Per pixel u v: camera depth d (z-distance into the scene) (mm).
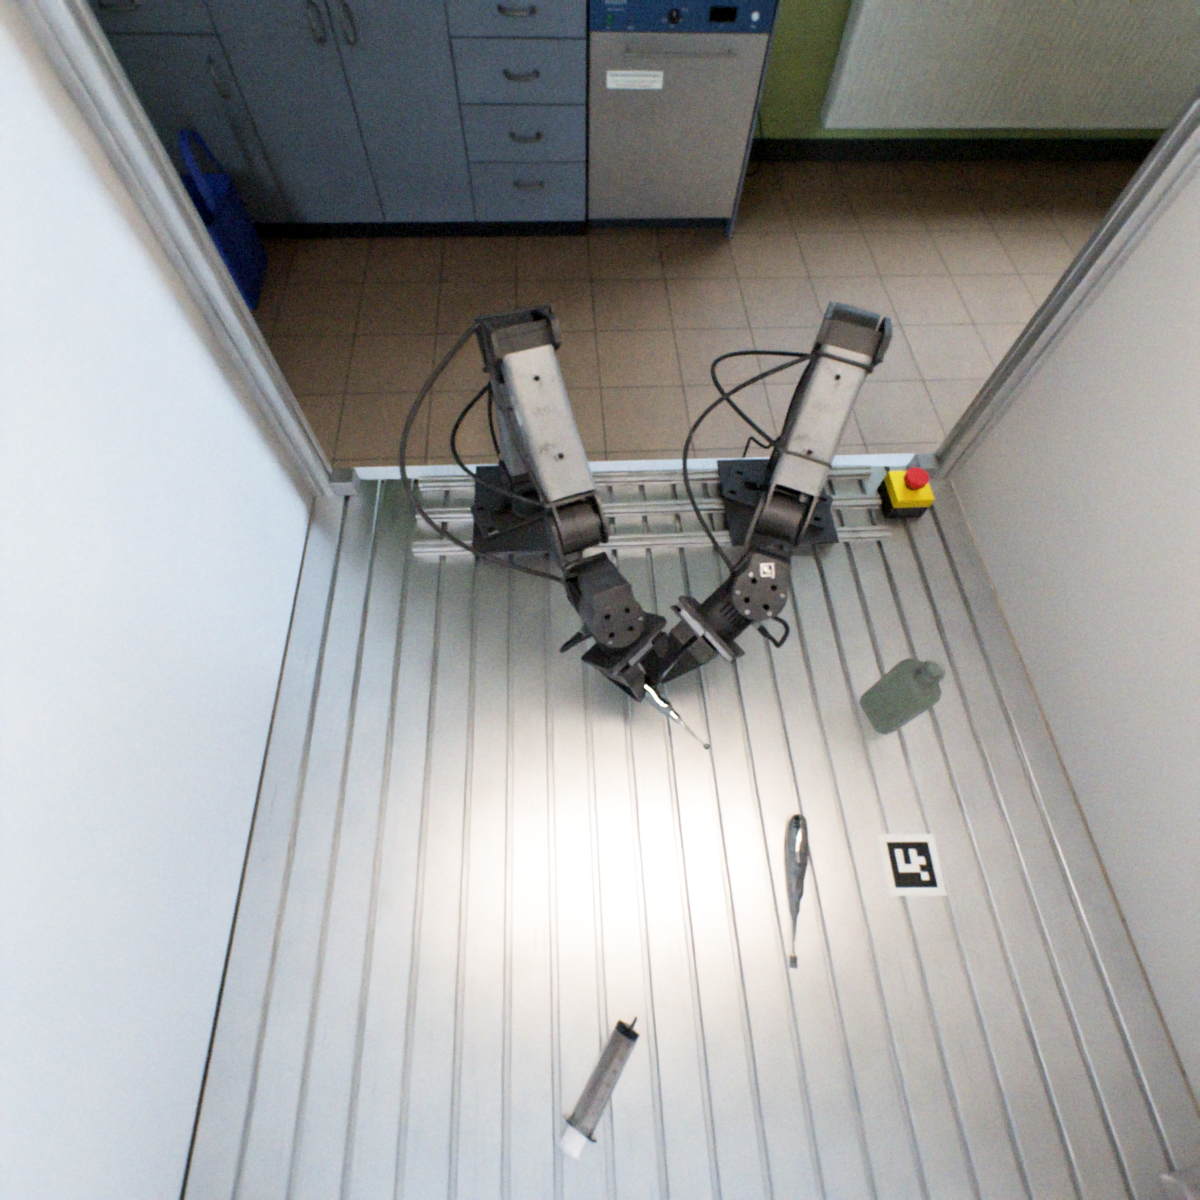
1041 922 877
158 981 691
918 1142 758
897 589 1115
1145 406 820
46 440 569
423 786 933
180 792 742
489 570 1106
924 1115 770
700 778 951
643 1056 788
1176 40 2637
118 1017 630
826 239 2785
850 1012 818
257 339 893
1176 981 806
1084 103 2821
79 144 623
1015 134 3027
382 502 1166
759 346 2454
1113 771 889
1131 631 853
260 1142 738
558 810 922
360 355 2360
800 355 887
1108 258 834
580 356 2396
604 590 685
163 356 742
